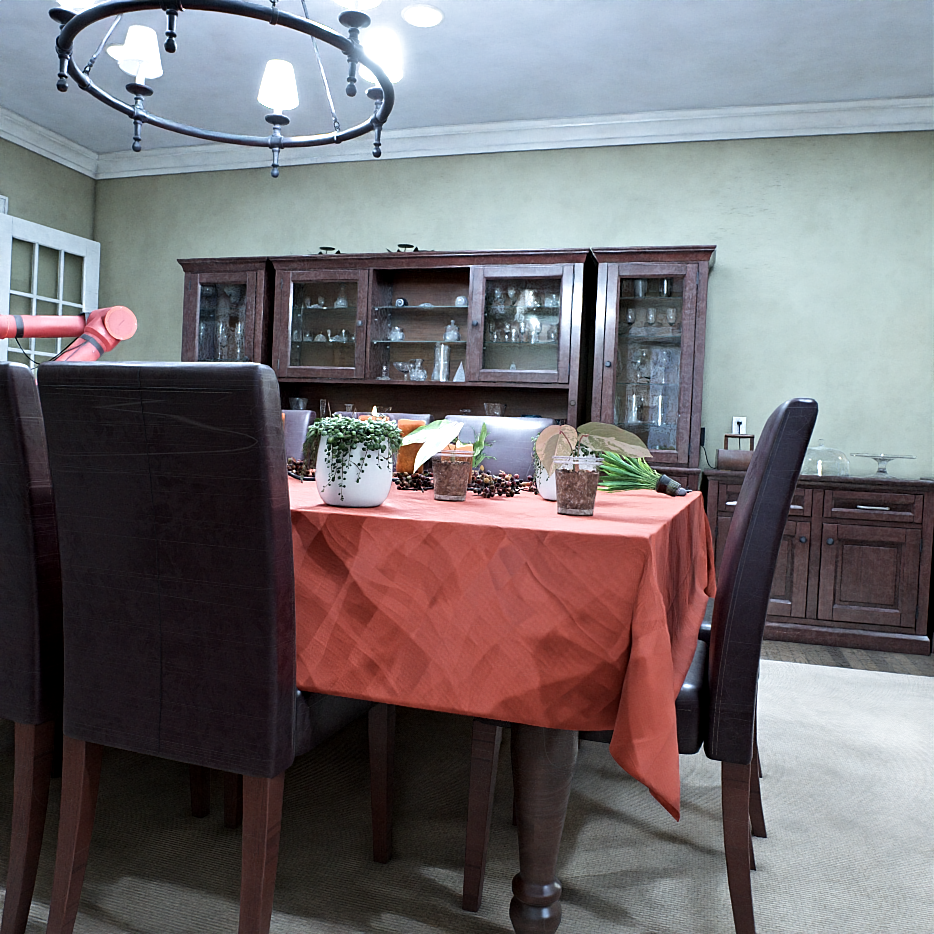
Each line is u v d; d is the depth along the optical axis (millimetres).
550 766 1296
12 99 4507
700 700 1370
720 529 3921
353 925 1434
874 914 1528
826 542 3759
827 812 1975
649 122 4384
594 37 3578
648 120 4373
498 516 1380
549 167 4617
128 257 5445
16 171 4874
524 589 1196
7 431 1302
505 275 4336
